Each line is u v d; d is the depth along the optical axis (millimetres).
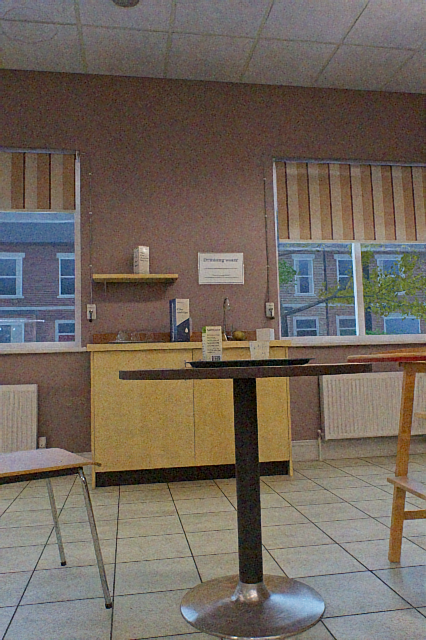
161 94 4169
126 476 3405
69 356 3872
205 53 3862
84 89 4072
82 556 2136
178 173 4132
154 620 1579
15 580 1912
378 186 4438
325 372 1384
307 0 3326
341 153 4374
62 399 3837
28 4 3287
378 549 2115
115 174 4051
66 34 3592
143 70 4056
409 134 4493
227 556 2088
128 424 3388
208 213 4142
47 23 3477
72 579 1906
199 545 2225
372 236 4384
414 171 4509
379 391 4146
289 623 1505
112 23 3490
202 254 4073
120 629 1531
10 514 2793
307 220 4303
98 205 4008
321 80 4276
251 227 4189
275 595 1667
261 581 1654
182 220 4103
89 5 3311
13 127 3958
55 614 1637
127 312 3970
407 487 1808
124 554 2144
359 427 4087
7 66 3948
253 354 1988
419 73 4217
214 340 1567
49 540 2348
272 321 4147
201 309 4063
